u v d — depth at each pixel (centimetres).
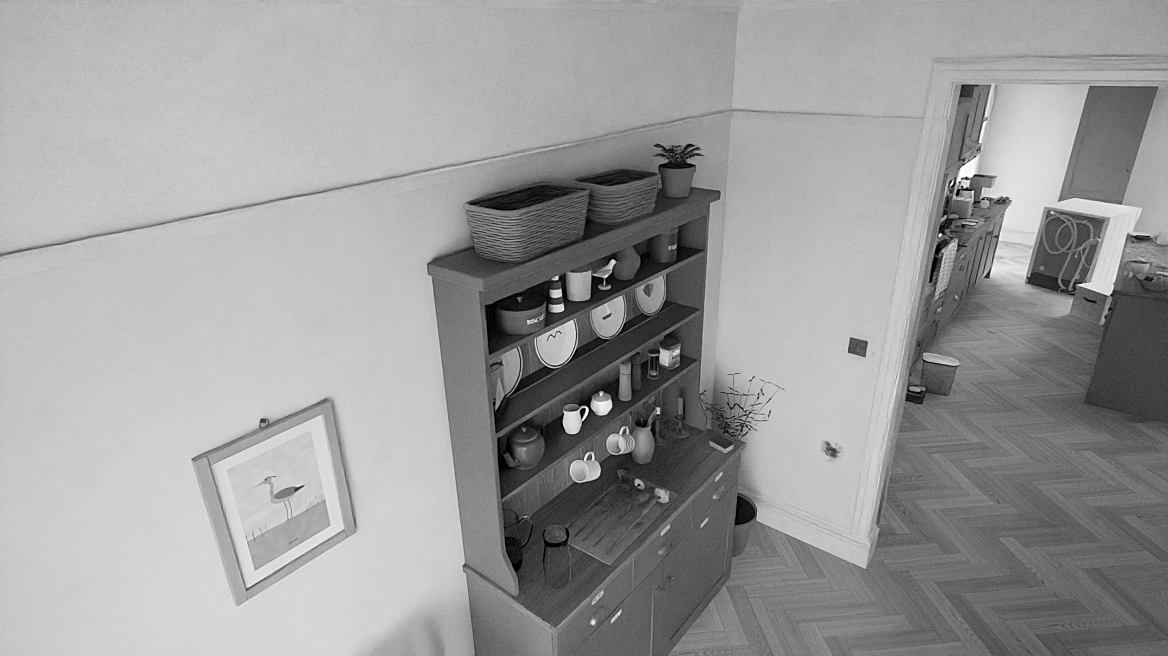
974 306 682.0
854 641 312.4
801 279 326.7
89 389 138.1
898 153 280.6
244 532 172.1
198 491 161.2
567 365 248.3
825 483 355.1
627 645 264.5
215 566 169.3
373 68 170.5
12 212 121.9
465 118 197.3
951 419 486.7
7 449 129.8
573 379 238.5
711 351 369.3
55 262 127.9
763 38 301.4
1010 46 245.1
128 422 145.4
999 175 866.5
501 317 208.6
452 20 185.6
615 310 273.3
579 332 261.3
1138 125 736.4
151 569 156.9
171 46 135.0
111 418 142.6
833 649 308.6
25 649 140.6
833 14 279.7
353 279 180.6
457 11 186.2
